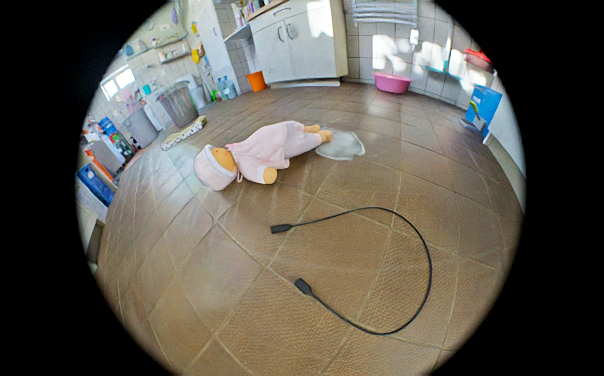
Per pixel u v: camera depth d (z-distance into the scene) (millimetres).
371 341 94
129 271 168
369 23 553
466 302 71
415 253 154
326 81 953
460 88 476
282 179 303
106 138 916
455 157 259
